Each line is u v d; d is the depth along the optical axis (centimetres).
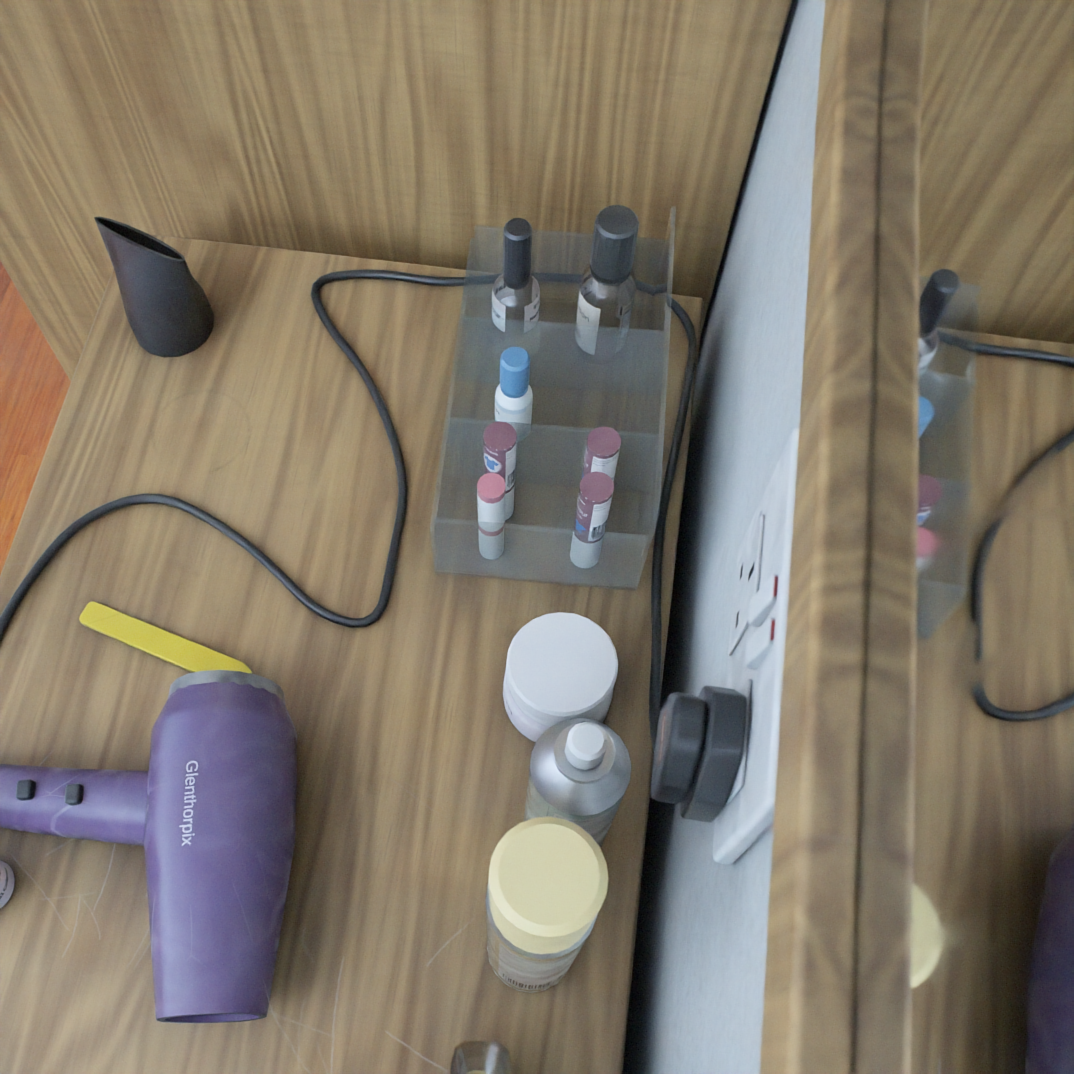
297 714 58.5
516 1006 52.6
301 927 54.2
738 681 38.8
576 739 41.8
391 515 63.0
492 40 59.6
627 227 56.9
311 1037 52.2
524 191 69.3
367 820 56.2
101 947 54.0
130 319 65.8
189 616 60.8
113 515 63.3
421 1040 52.1
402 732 58.0
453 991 52.9
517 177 68.4
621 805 56.3
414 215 72.8
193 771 48.9
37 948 54.1
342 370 66.8
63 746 58.0
